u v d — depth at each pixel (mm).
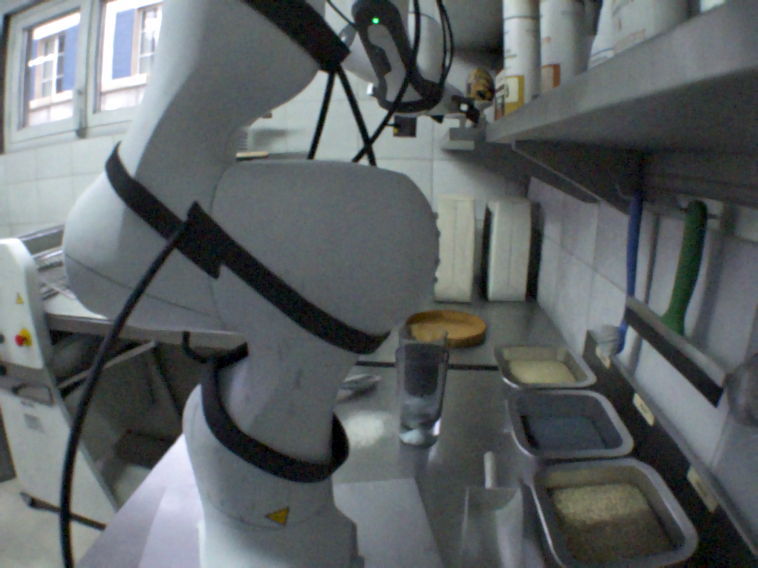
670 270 542
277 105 279
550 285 1175
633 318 553
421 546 434
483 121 925
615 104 205
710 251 443
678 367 424
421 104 652
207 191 240
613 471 469
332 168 254
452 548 440
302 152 1503
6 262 1007
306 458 289
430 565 407
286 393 258
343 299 244
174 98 218
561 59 522
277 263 234
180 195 234
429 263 259
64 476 142
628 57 180
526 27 604
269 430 265
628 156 619
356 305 248
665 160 546
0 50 1706
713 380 351
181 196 234
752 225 349
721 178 413
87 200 241
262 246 233
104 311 256
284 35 227
